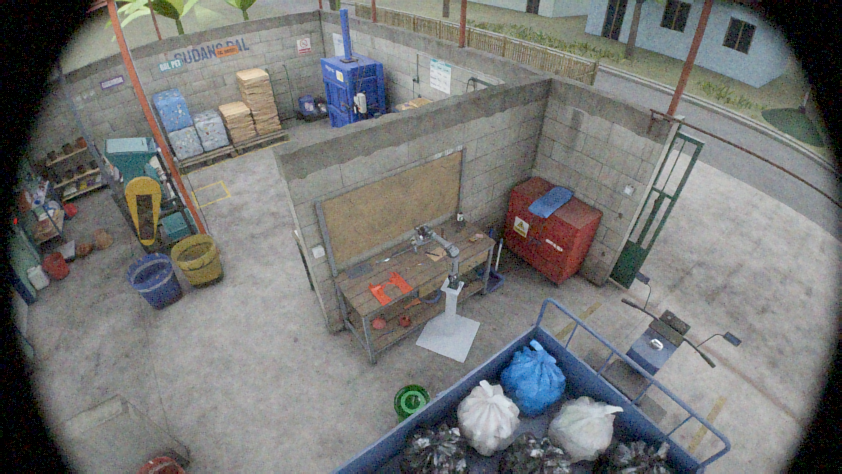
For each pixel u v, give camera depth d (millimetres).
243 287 4193
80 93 5090
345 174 2737
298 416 3104
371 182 2934
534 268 4453
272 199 5502
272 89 6959
